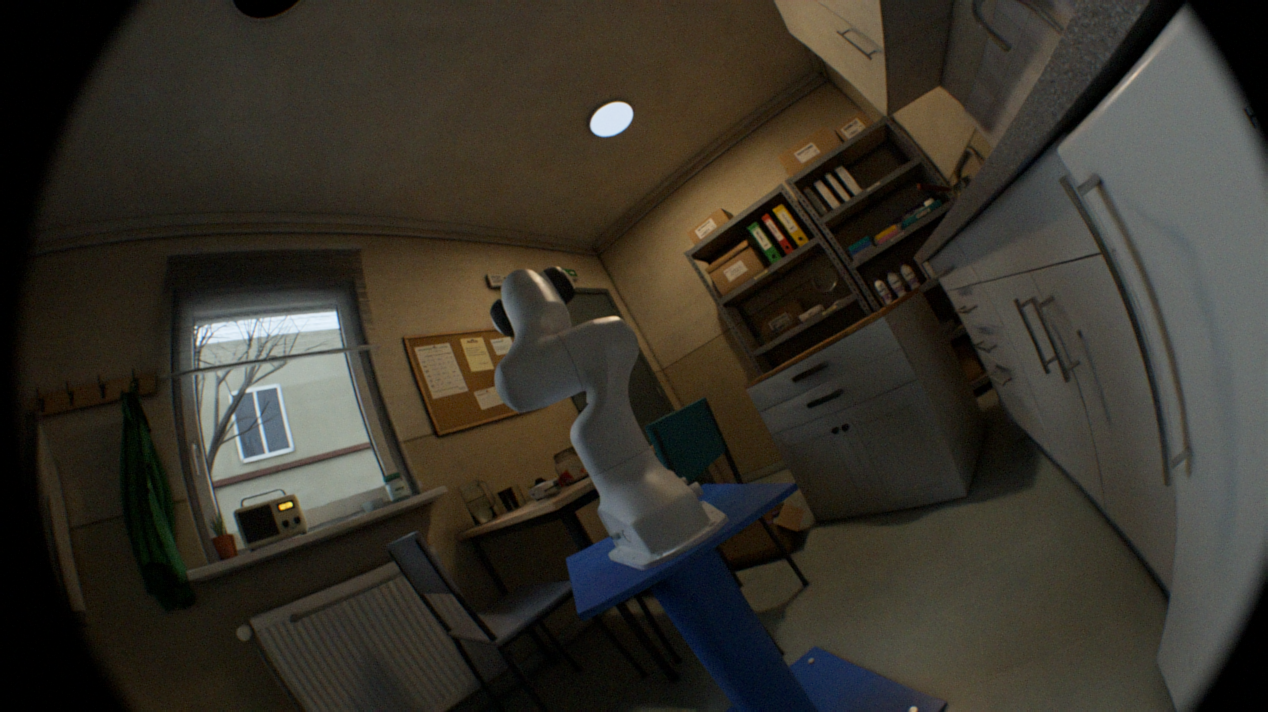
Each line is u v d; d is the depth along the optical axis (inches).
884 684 20.60
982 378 67.66
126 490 12.32
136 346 20.14
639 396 113.86
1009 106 27.32
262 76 24.13
